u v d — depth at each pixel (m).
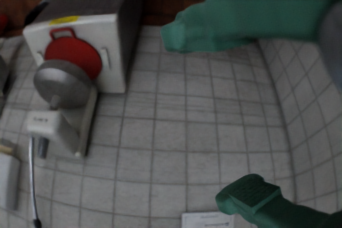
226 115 0.991
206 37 0.070
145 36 1.229
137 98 0.981
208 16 0.063
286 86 0.996
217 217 0.719
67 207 0.672
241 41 0.071
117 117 0.917
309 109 0.782
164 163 0.835
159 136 0.894
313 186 0.670
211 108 1.001
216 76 1.115
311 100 0.767
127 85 1.014
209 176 0.825
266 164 0.877
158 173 0.810
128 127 0.898
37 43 0.606
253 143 0.928
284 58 1.004
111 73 0.810
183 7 1.305
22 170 0.703
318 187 0.632
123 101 0.963
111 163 0.805
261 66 1.223
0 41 0.849
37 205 0.639
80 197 0.707
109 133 0.872
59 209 0.658
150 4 1.280
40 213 0.623
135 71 1.067
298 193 0.772
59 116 0.539
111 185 0.757
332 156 0.582
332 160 0.578
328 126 0.633
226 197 0.111
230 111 1.006
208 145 0.899
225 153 0.887
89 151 0.816
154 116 0.942
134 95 0.988
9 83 0.906
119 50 0.705
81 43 0.638
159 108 0.967
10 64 1.016
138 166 0.814
